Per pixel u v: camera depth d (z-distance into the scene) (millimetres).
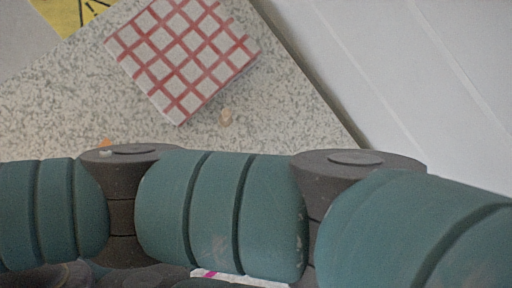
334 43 440
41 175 74
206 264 74
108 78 504
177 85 474
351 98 506
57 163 78
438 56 300
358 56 412
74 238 75
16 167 75
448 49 287
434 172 445
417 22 294
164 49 474
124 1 508
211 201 70
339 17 391
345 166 67
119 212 77
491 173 346
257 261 68
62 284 85
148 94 467
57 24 1040
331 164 69
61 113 496
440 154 403
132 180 77
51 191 73
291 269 67
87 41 501
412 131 422
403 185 53
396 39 332
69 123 497
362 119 523
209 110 521
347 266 51
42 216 71
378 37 354
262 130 530
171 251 74
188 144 517
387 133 483
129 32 466
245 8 528
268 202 67
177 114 472
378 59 381
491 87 274
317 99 540
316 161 71
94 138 501
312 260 66
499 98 274
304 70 592
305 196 66
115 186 76
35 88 492
